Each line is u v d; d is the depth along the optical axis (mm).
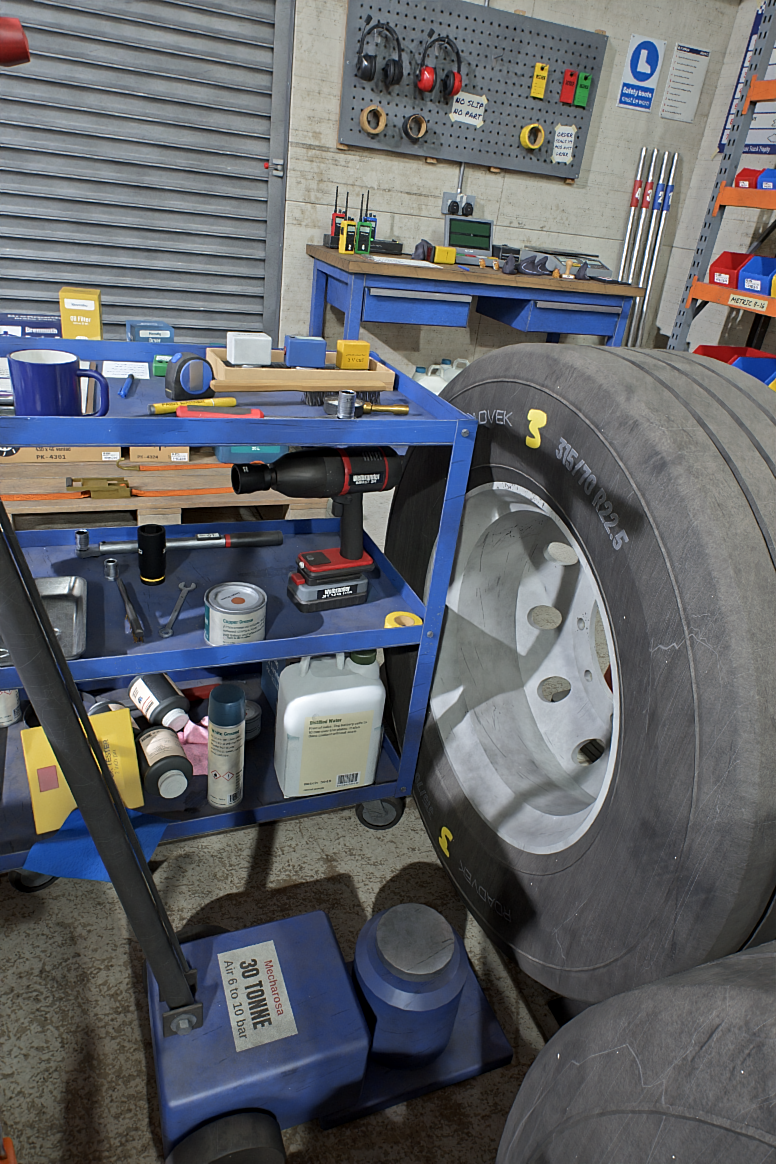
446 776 1412
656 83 3473
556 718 1486
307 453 1200
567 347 1012
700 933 825
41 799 1265
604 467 896
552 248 3539
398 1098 1067
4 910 1278
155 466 2802
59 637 1148
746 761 755
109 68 2794
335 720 1342
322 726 1339
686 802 809
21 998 1150
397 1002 1030
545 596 1514
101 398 925
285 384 1162
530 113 3294
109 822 760
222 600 1188
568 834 1079
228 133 3029
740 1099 356
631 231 3714
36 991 1163
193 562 1437
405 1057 1079
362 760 1412
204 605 1301
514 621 1538
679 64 3469
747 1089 354
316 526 1614
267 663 1628
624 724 907
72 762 706
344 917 1344
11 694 1466
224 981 1016
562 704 1495
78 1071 1069
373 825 1545
